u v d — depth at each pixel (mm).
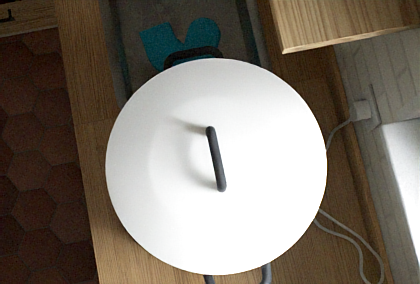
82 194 2314
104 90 1459
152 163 996
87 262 2261
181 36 1671
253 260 978
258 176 989
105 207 1403
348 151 1400
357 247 1351
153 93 1032
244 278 1368
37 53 2428
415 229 1018
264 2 1502
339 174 1414
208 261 976
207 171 989
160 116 1014
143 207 989
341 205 1399
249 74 1039
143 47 1667
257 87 1030
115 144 1017
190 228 976
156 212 984
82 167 1422
